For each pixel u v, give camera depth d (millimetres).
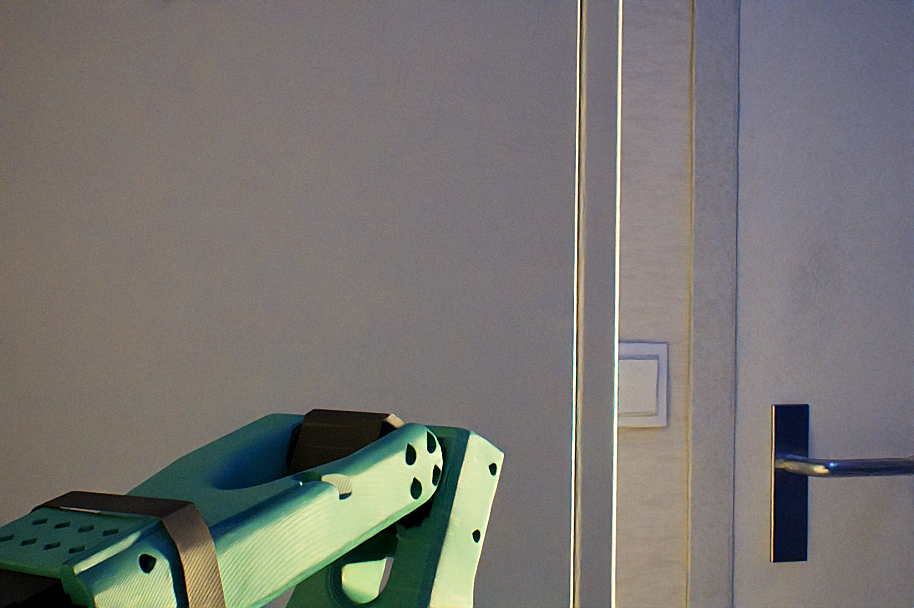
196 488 386
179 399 601
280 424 433
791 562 1515
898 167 1557
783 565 1512
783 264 1513
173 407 601
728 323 1485
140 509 345
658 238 1469
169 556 335
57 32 587
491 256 644
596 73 662
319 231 620
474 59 642
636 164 1462
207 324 605
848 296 1537
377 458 398
